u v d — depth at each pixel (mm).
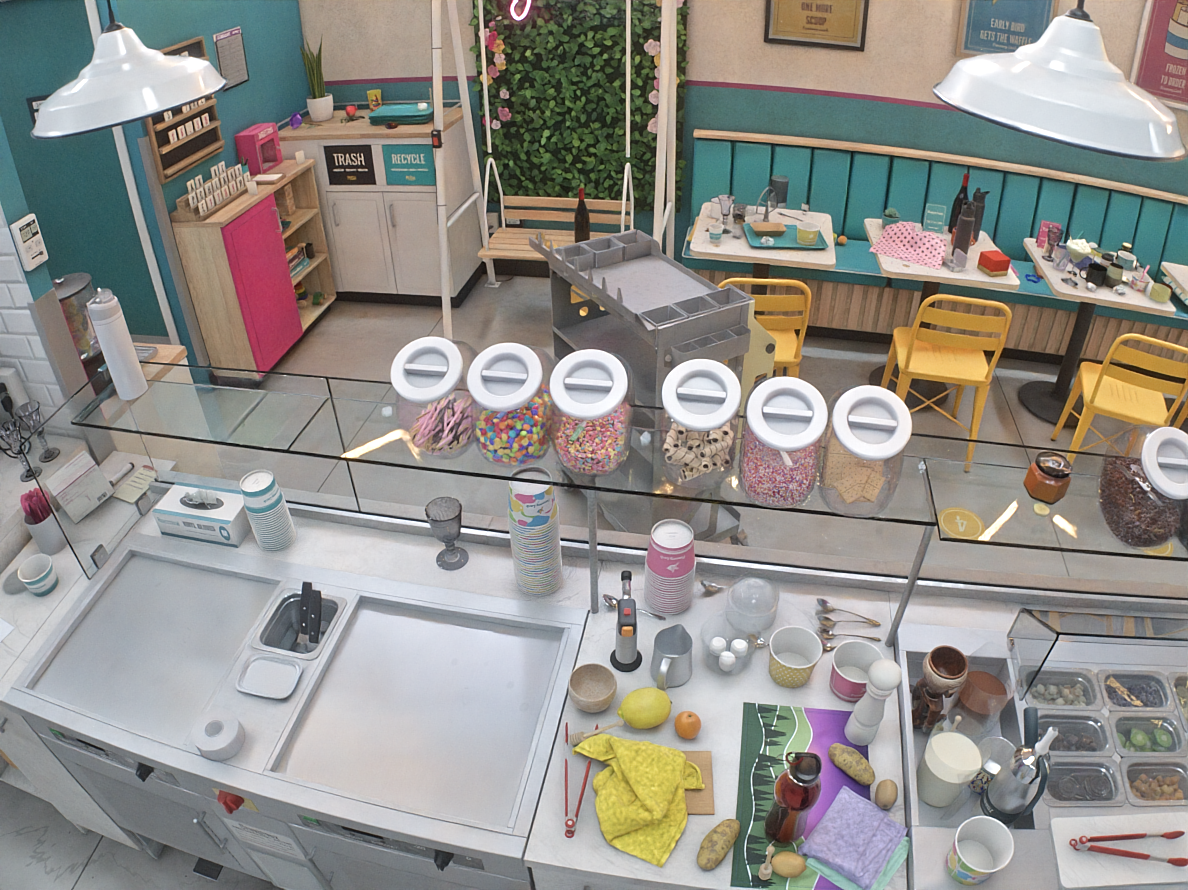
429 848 1278
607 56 3913
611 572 1720
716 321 2281
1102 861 1072
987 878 1076
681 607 1621
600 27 3852
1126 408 2892
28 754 1594
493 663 1541
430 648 1570
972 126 3799
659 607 1615
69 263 3632
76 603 1607
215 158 3592
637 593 1670
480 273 4836
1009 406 3688
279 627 1632
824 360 4028
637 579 1702
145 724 1386
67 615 1575
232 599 1665
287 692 1440
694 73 3947
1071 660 1437
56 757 1540
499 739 1400
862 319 4056
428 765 1353
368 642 1580
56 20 2826
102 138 3161
